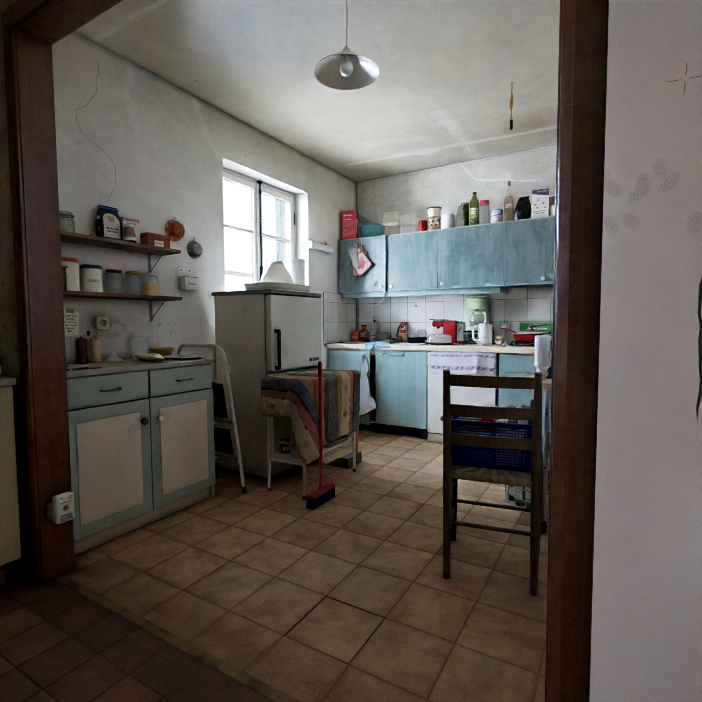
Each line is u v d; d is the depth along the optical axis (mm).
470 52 2591
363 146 3956
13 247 1787
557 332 792
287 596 1758
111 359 2520
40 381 1819
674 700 700
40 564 1841
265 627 1580
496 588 1803
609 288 715
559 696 821
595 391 764
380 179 4800
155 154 2826
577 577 794
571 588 800
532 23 2343
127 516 2259
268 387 2752
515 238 3802
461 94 3066
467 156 4208
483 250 3944
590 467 774
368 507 2606
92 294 2322
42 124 1801
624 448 716
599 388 730
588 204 754
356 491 2853
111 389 2135
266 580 1868
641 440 704
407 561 2011
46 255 1826
